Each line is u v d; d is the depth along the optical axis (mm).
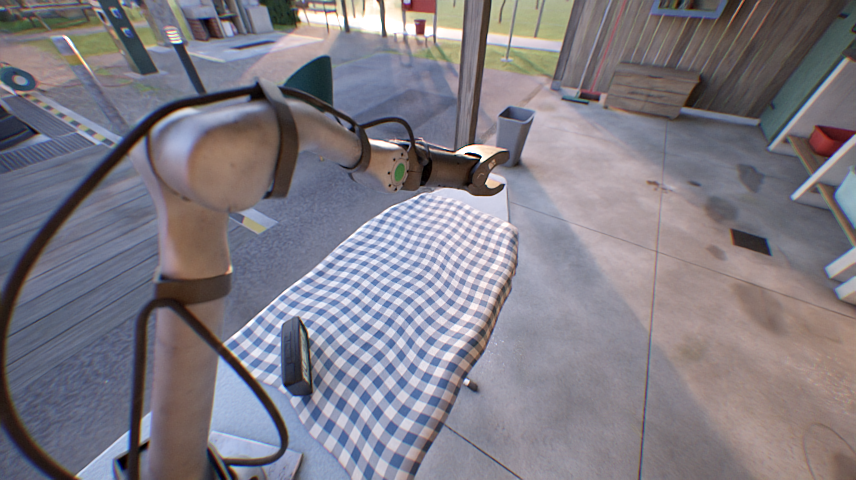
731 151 2957
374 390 483
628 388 1314
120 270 1809
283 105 238
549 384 1326
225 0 7100
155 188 208
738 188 2475
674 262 1865
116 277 1770
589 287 1720
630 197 2376
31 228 2087
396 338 550
